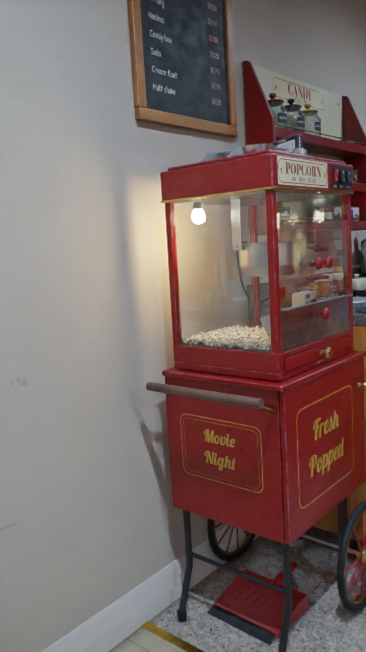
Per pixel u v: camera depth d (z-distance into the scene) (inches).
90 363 63.45
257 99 81.49
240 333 70.45
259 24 85.59
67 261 60.49
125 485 68.35
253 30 84.49
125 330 67.29
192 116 74.11
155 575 72.70
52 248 58.97
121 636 68.07
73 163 60.57
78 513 63.05
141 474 70.35
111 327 65.60
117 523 67.61
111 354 65.77
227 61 78.95
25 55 55.71
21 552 57.68
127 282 67.22
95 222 63.17
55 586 61.09
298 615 70.38
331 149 96.13
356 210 104.76
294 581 77.96
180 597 75.91
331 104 103.13
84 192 61.84
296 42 93.82
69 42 59.58
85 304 62.57
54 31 58.13
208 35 75.90
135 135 67.24
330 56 102.88
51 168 58.49
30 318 57.31
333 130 104.15
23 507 57.62
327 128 102.38
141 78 66.30
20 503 57.34
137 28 65.51
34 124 56.76
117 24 64.45
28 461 57.84
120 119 65.35
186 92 73.03
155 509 72.55
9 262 55.25
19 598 57.74
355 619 69.62
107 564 66.67
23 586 58.04
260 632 68.00
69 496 62.00
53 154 58.61
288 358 60.16
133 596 69.61
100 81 62.91
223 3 78.04
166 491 74.01
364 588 75.57
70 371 61.39
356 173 104.38
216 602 73.75
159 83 69.24
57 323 59.83
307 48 96.59
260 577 76.70
